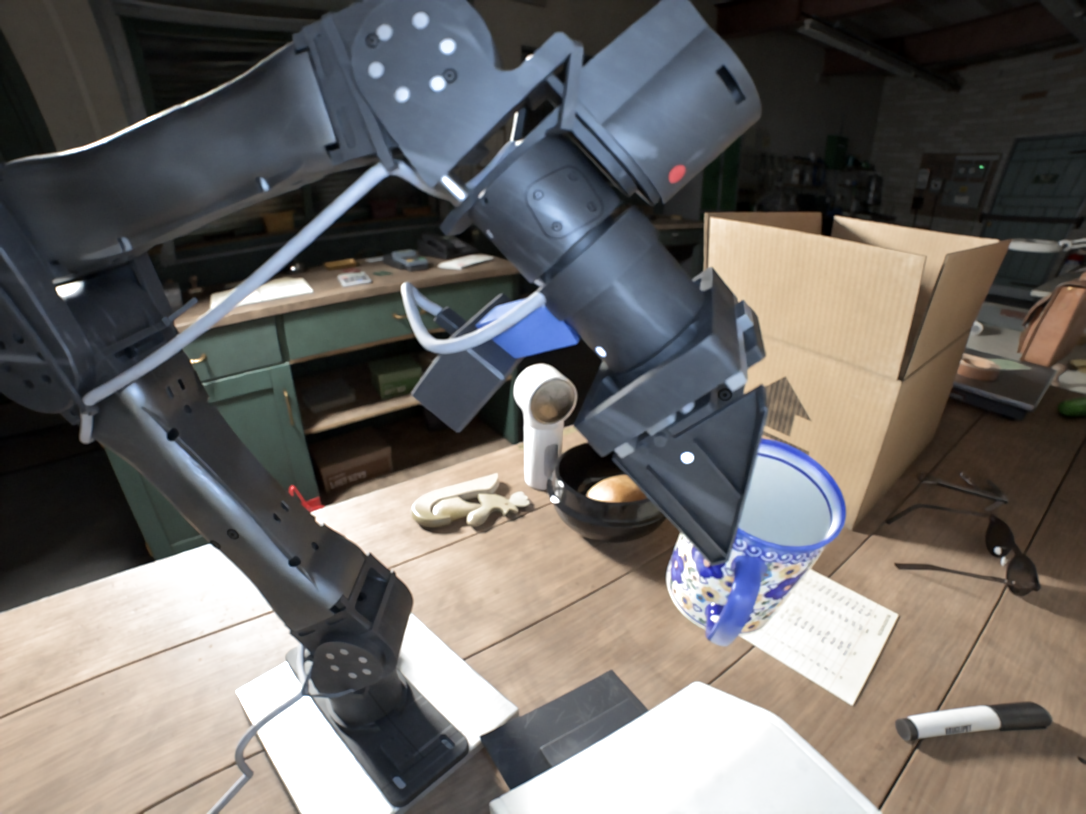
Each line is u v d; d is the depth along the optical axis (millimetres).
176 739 371
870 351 543
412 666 442
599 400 236
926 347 542
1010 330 1774
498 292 2014
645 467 233
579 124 194
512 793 253
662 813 215
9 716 385
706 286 237
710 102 176
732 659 458
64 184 197
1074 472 722
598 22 3731
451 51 165
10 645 446
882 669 429
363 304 1723
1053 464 745
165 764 353
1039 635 453
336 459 2036
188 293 1758
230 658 449
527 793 250
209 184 199
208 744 369
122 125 2368
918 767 348
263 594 308
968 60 5602
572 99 174
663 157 188
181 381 281
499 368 242
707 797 220
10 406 2516
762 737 247
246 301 1554
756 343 212
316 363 2238
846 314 553
